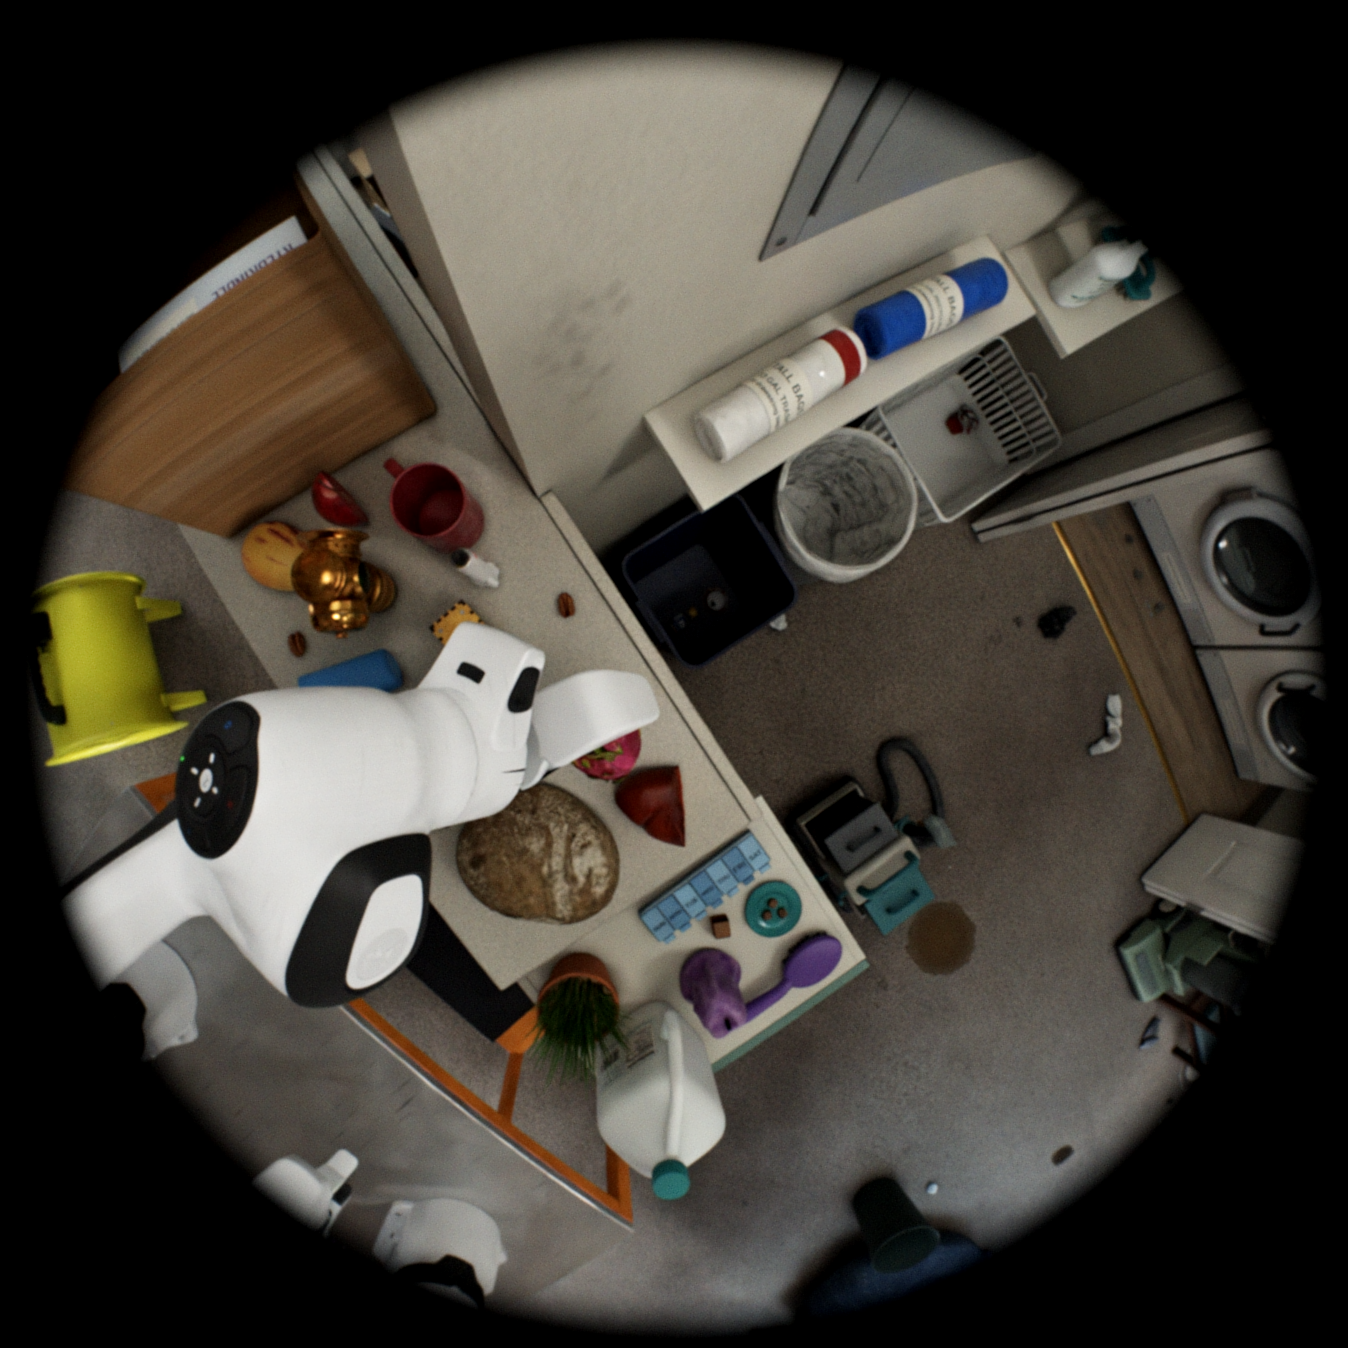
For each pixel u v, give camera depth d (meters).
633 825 0.728
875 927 1.780
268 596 0.654
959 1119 1.880
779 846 0.859
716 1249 1.792
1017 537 1.766
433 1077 0.688
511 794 0.369
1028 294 0.827
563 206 0.266
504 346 0.358
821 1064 1.788
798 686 1.700
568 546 0.698
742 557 1.450
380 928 0.281
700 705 1.666
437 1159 0.682
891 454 1.279
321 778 0.243
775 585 1.372
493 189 0.229
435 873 0.699
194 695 1.409
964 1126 1.886
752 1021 0.872
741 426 0.596
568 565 0.698
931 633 1.745
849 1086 1.808
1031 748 1.816
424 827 0.313
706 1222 1.778
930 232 0.579
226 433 0.474
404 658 0.680
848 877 1.480
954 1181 1.903
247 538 0.621
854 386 0.670
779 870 0.862
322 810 0.245
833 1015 1.782
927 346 0.679
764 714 1.692
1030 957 1.869
